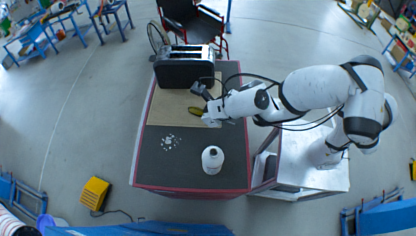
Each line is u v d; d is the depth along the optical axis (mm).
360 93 283
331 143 651
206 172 620
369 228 885
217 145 696
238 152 683
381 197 1133
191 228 905
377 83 259
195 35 1630
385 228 705
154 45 2126
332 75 298
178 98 808
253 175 1328
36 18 1817
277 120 550
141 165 641
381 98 254
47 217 866
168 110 773
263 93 530
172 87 807
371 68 271
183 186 608
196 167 648
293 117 471
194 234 691
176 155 669
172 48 753
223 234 705
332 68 304
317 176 757
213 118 586
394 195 1204
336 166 771
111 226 616
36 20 1870
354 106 294
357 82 284
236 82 869
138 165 640
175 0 1555
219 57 1939
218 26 1673
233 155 676
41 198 1138
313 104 362
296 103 408
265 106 529
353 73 296
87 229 425
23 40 1800
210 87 806
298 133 883
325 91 314
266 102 534
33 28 1842
